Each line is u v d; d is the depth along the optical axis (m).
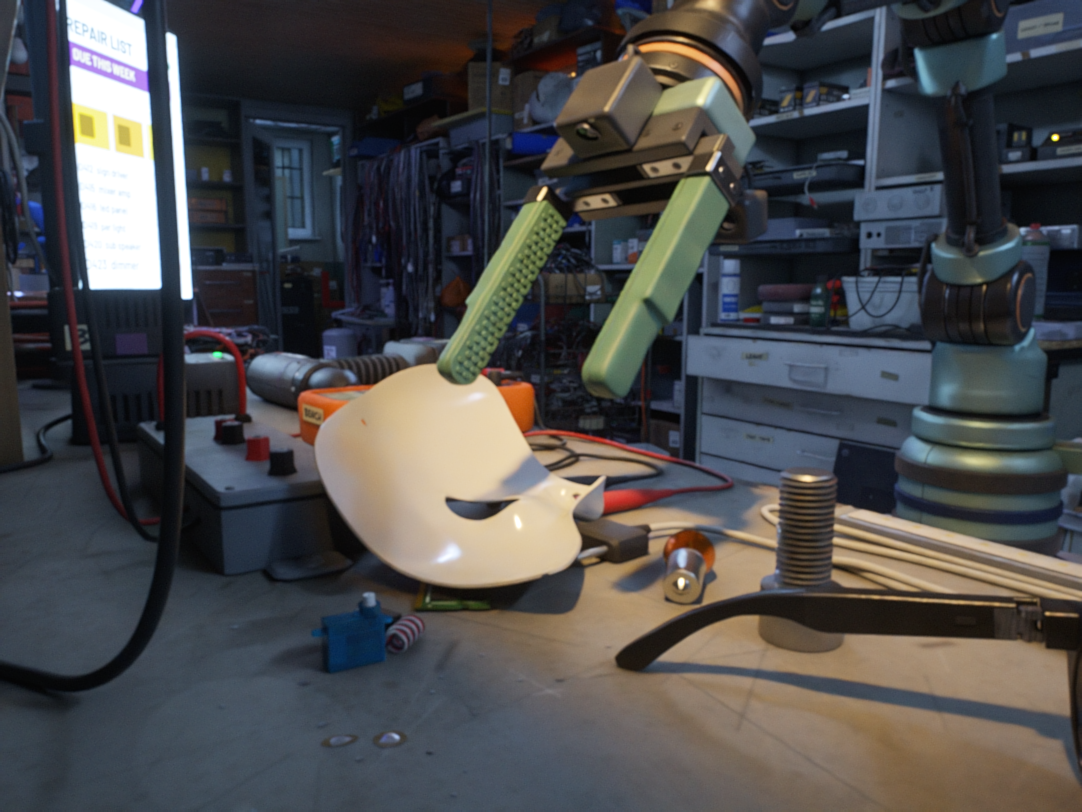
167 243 0.215
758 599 0.264
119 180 0.980
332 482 0.376
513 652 0.301
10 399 0.593
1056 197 2.572
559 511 0.417
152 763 0.233
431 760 0.234
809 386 2.436
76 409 0.667
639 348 0.306
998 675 0.283
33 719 0.256
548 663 0.293
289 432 0.733
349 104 6.545
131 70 0.998
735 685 0.277
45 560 0.401
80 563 0.397
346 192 6.859
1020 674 0.284
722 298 2.869
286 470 0.405
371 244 5.924
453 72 5.529
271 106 6.419
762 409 2.692
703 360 2.783
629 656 0.286
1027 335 0.724
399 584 0.369
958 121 0.636
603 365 0.296
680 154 0.337
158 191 0.213
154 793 0.219
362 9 4.246
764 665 0.291
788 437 2.614
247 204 6.413
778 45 2.929
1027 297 0.692
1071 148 2.188
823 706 0.263
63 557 0.405
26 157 5.228
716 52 0.360
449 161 5.105
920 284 0.753
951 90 0.621
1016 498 0.716
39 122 0.988
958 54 0.618
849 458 2.409
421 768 0.230
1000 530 0.722
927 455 0.753
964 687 0.275
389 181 5.299
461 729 0.250
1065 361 2.119
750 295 3.307
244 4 4.161
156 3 0.208
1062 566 0.361
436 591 0.351
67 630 0.321
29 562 0.398
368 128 6.031
